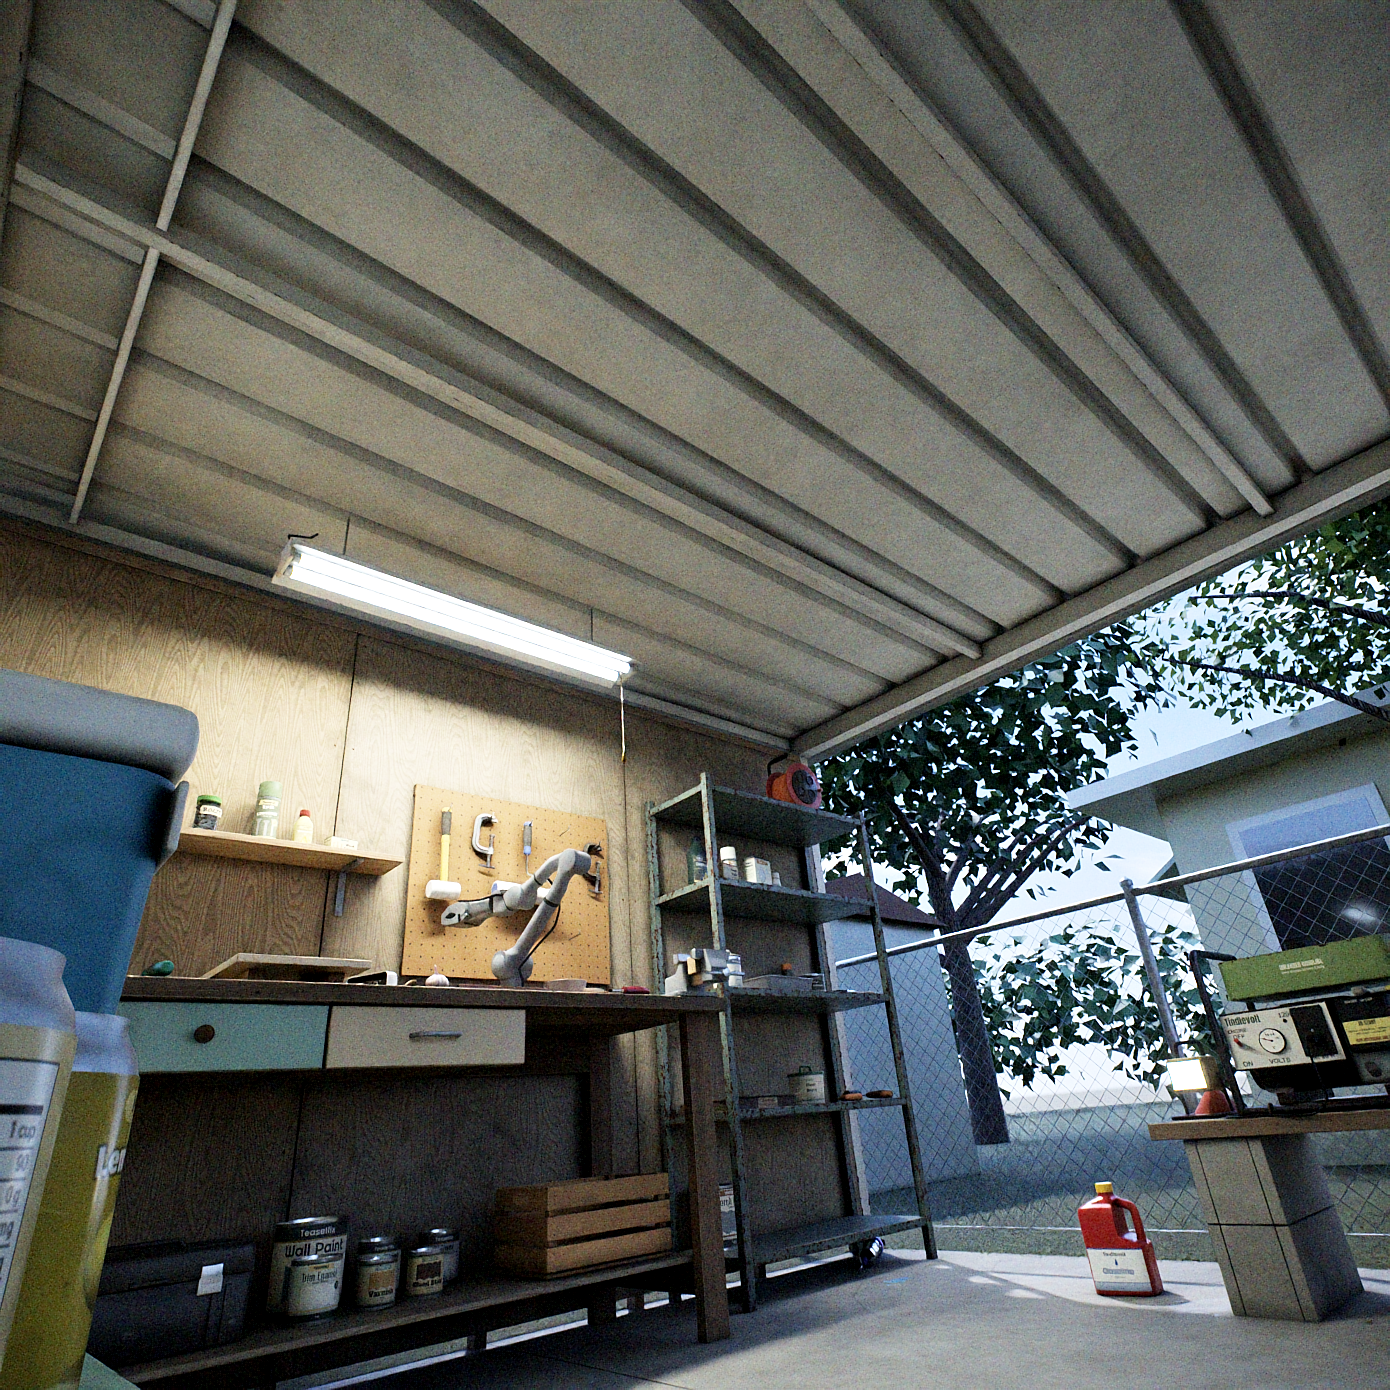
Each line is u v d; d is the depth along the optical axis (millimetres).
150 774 519
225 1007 1787
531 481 2655
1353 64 1745
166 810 531
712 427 2508
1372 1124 1927
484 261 1992
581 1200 2269
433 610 2716
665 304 2128
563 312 2128
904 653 3802
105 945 476
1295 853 2836
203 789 2485
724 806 3540
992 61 1737
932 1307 2415
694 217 1938
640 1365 2093
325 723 2810
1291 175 1983
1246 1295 2038
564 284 2059
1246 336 2351
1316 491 2884
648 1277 2501
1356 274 2197
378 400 2332
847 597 3365
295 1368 2115
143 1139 2089
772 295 2127
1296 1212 2068
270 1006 1844
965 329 2261
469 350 2208
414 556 2943
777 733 4467
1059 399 2508
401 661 3093
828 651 3736
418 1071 2316
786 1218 3285
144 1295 1656
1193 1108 2881
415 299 2083
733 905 3513
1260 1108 2107
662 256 2013
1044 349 2401
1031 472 2860
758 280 2087
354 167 1784
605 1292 2651
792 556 2983
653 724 3840
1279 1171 2094
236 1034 1782
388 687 3017
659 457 2602
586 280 2075
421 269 1998
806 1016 3777
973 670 3771
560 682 3639
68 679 2363
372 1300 1959
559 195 1867
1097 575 3355
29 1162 165
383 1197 2390
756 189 1886
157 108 1660
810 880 4098
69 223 1857
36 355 2131
